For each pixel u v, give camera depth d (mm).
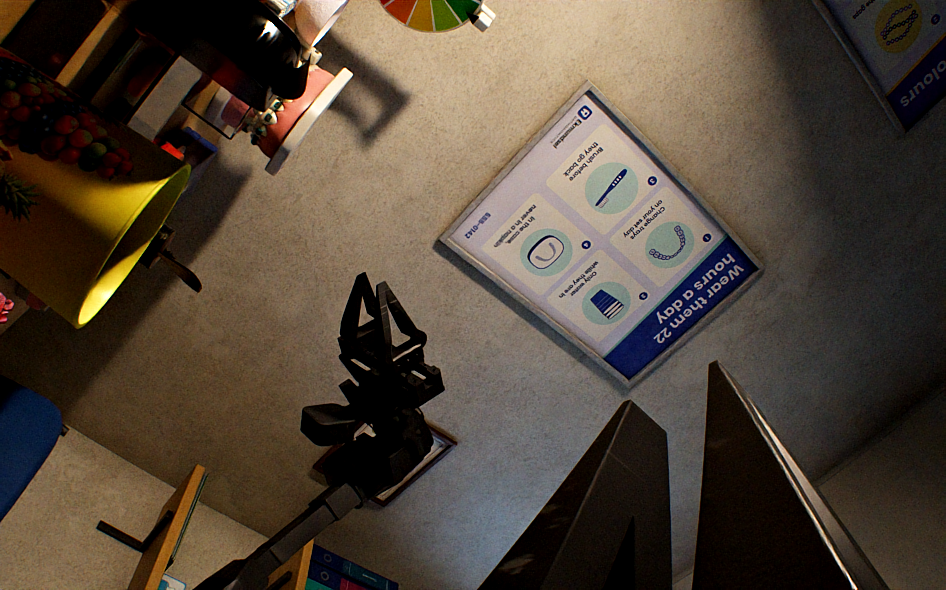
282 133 854
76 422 1527
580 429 1576
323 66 1088
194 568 1525
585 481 83
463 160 1196
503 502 1715
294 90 227
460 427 1558
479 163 1200
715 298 1375
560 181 1219
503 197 1234
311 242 1276
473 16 913
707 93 1132
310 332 1393
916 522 1415
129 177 194
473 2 904
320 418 599
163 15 195
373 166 1196
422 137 1169
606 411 1548
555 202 1242
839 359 1495
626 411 92
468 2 906
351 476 624
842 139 1181
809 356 1484
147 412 1510
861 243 1314
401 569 1874
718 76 1114
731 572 50
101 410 1505
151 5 191
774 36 1071
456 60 1093
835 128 1168
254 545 1725
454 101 1134
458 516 1741
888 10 1032
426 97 1128
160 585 1246
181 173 239
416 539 1793
